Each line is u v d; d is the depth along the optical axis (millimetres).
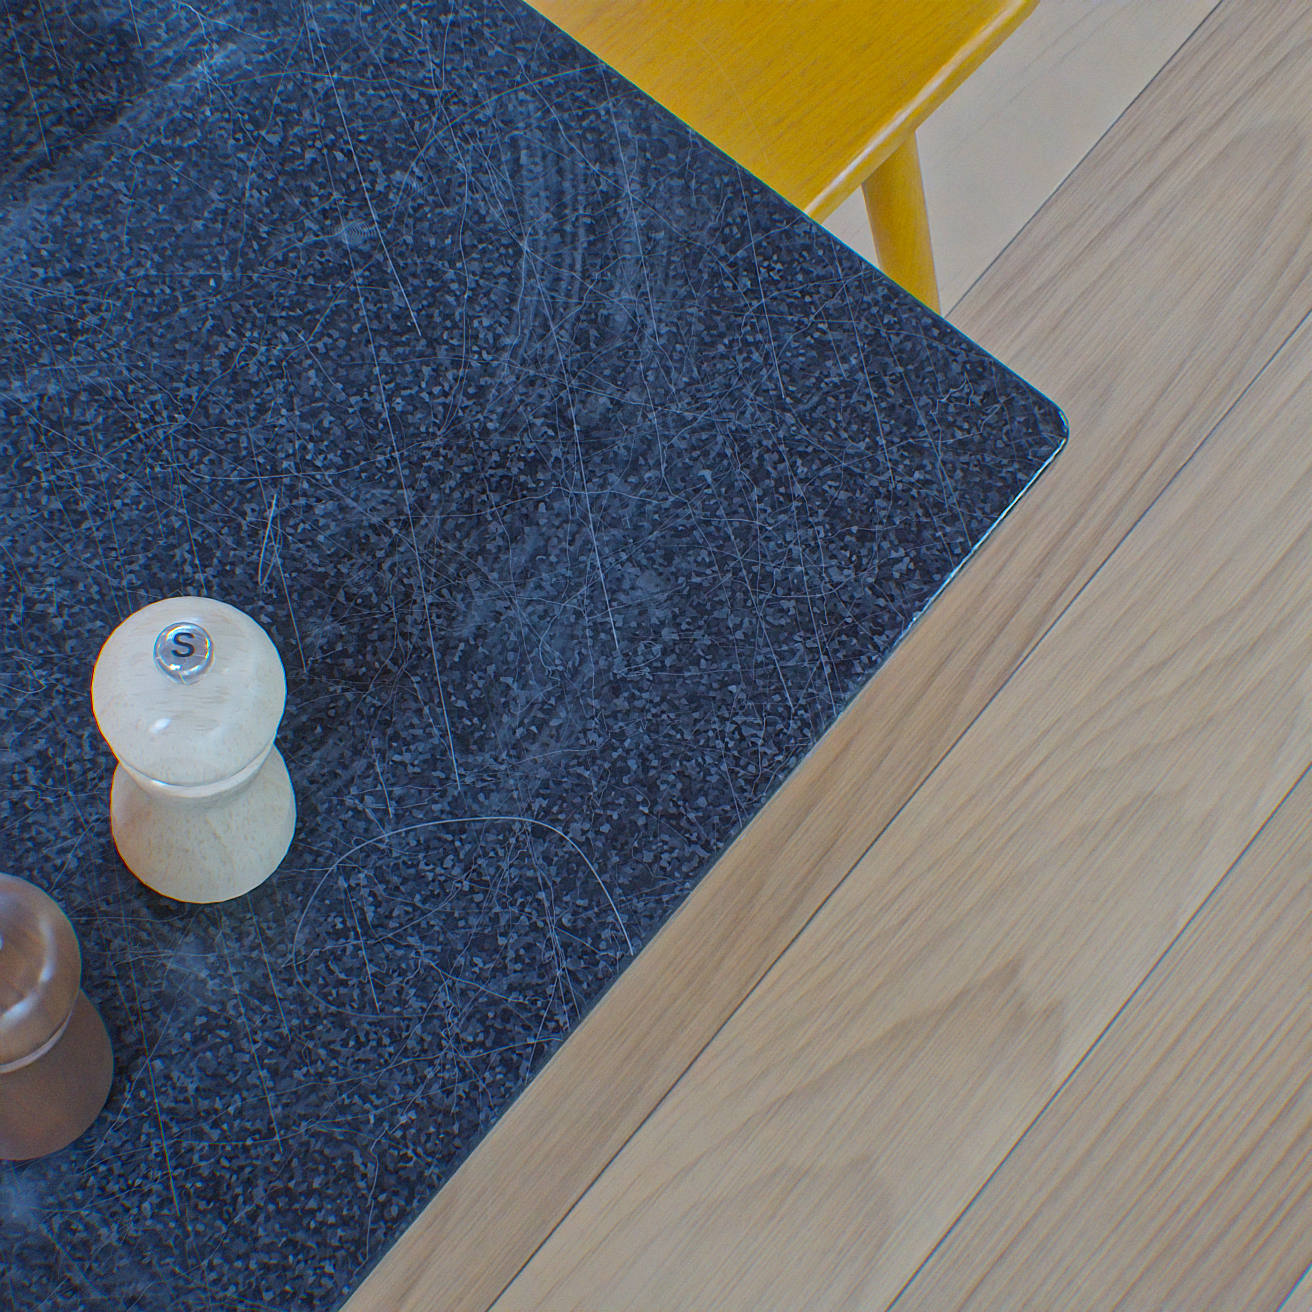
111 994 1046
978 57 1532
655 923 1069
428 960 1058
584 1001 1058
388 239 1139
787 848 1867
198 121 1148
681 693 1095
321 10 1166
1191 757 1905
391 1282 1769
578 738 1087
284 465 1109
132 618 943
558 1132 1803
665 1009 1831
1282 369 1991
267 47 1159
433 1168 1037
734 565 1111
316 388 1119
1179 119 2041
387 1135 1039
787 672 1100
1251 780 1904
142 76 1152
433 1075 1046
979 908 1865
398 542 1103
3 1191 1023
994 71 2041
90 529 1096
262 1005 1049
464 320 1132
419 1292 1768
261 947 1055
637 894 1071
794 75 1510
